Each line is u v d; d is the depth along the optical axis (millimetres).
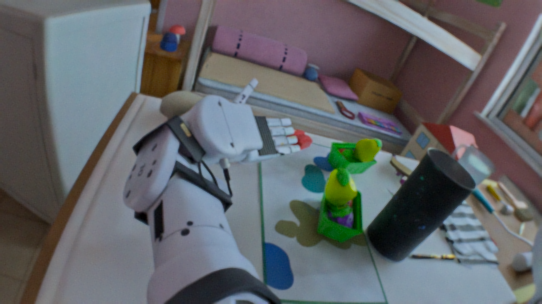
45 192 795
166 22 2200
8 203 968
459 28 2000
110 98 846
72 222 314
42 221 996
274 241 415
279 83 2030
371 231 482
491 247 587
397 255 446
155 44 1661
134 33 815
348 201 480
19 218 948
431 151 427
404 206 418
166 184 256
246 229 418
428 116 2273
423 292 423
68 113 668
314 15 2327
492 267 539
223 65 1949
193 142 293
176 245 198
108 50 728
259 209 462
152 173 247
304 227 460
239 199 464
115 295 268
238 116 352
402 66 2713
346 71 2716
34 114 605
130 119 529
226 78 1773
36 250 889
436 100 2204
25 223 947
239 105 363
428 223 396
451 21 1998
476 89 1804
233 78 1812
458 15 2013
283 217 462
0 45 509
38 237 933
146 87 1685
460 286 460
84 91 701
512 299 467
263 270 367
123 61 829
